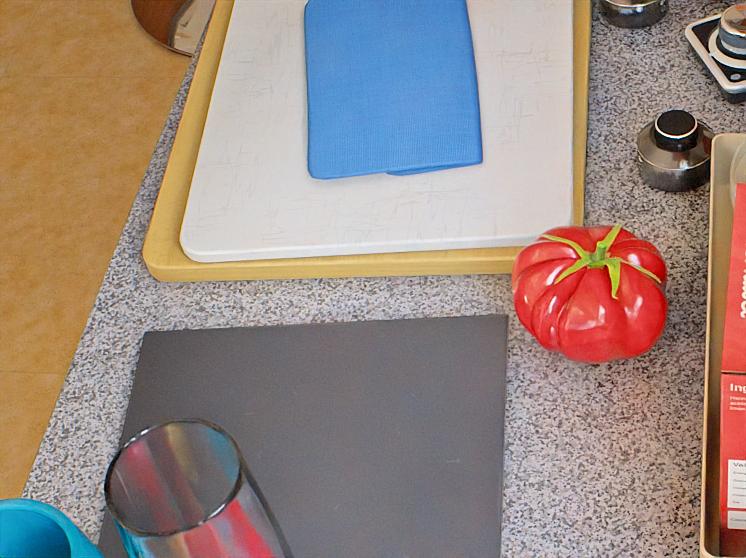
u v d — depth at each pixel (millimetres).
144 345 858
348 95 953
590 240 834
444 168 918
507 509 794
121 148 2226
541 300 810
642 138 934
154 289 891
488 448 814
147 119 2265
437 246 887
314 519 785
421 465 807
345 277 896
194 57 1025
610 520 790
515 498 799
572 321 802
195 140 951
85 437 823
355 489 797
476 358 852
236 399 834
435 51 979
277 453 811
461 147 924
